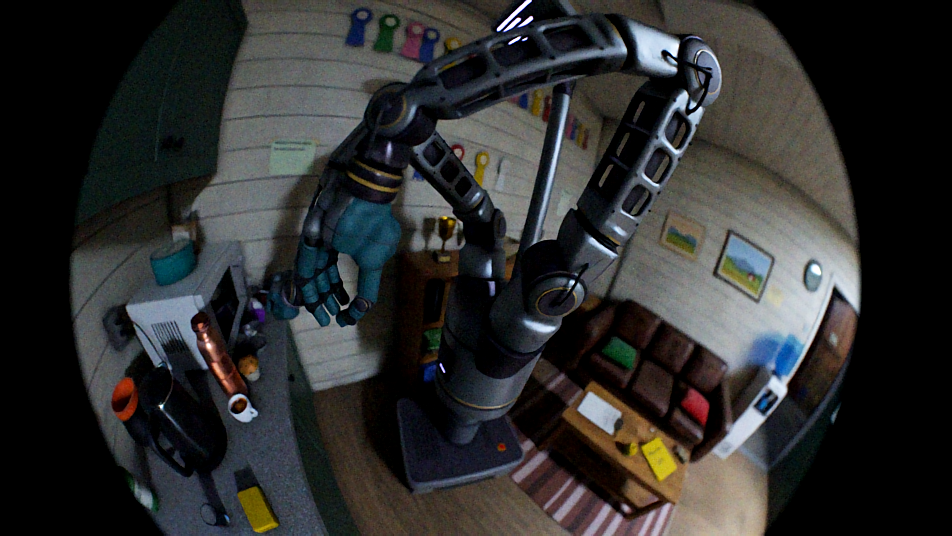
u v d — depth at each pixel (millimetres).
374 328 1397
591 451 1052
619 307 2174
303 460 438
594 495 844
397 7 569
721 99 484
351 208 259
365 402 1342
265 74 443
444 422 1083
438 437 996
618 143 280
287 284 436
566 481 972
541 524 714
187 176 284
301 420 621
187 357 288
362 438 1091
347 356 1350
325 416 1137
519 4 280
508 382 625
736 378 961
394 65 764
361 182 249
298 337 1077
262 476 221
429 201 1251
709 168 1136
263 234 772
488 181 1432
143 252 214
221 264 450
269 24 292
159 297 209
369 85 759
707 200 1236
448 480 782
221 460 181
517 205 1696
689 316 1507
